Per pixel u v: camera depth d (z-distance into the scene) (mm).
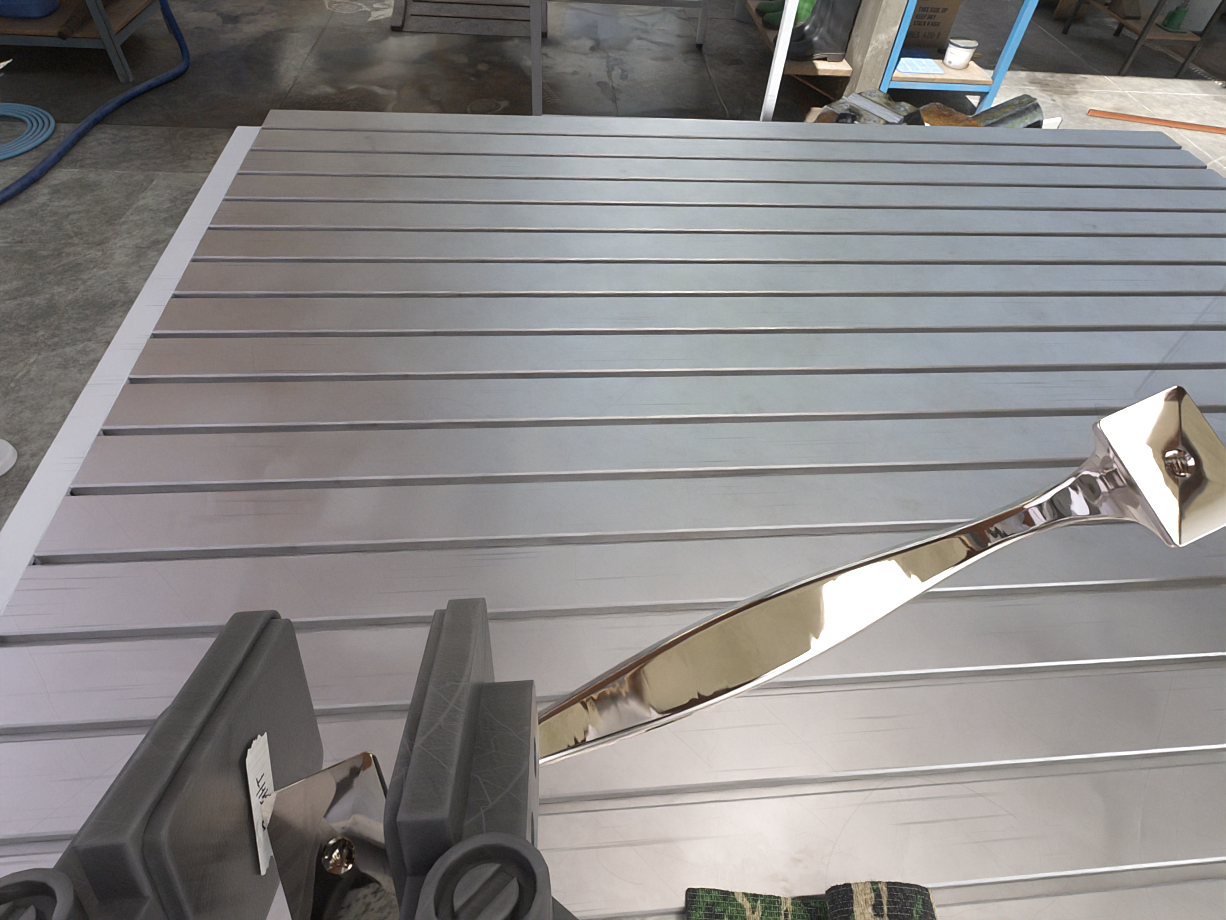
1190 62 3805
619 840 384
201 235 742
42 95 2905
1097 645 481
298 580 477
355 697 427
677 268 750
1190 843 401
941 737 432
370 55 3386
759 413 611
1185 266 816
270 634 98
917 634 478
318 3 3817
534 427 584
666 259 762
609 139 940
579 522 523
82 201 2405
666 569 500
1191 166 998
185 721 82
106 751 398
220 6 3699
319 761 112
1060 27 4335
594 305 698
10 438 1705
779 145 960
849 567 128
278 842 89
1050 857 392
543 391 613
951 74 3197
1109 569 524
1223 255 838
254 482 531
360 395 596
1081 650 478
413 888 71
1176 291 781
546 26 3681
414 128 927
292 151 874
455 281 710
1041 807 409
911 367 667
